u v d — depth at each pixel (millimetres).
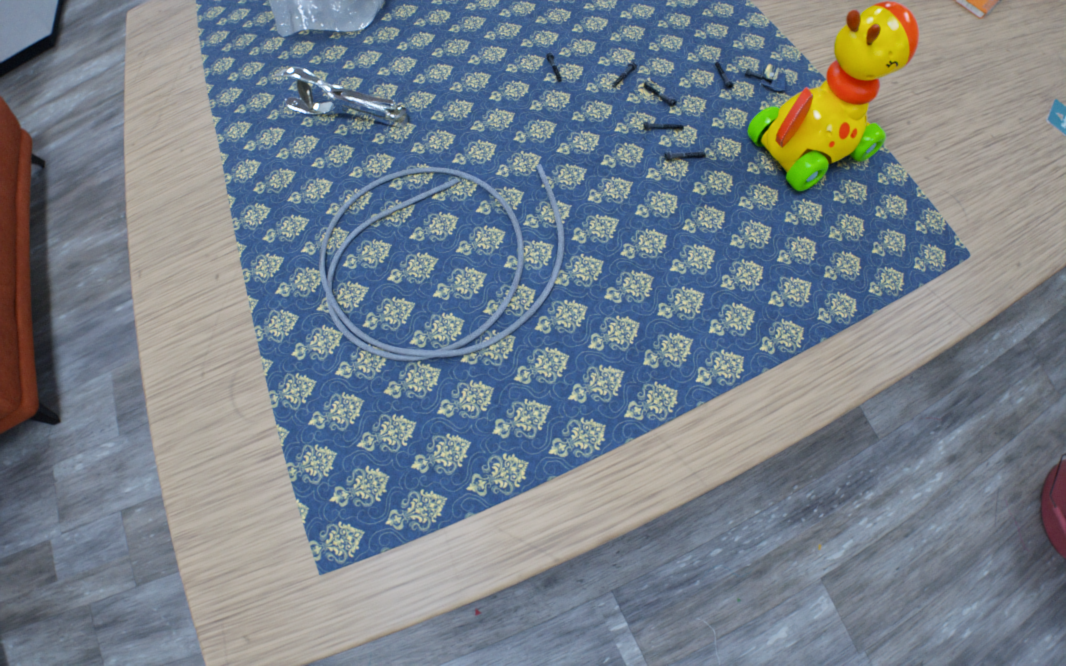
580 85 594
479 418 452
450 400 458
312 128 585
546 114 578
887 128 567
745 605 1047
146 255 533
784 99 580
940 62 615
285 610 395
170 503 430
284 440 448
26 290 1262
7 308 1149
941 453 1145
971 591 1013
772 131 515
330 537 416
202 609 394
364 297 499
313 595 400
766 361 461
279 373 472
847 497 1123
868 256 499
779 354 463
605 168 547
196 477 439
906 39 407
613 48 618
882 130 512
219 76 633
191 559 411
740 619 1037
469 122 577
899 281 487
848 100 468
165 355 486
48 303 1396
